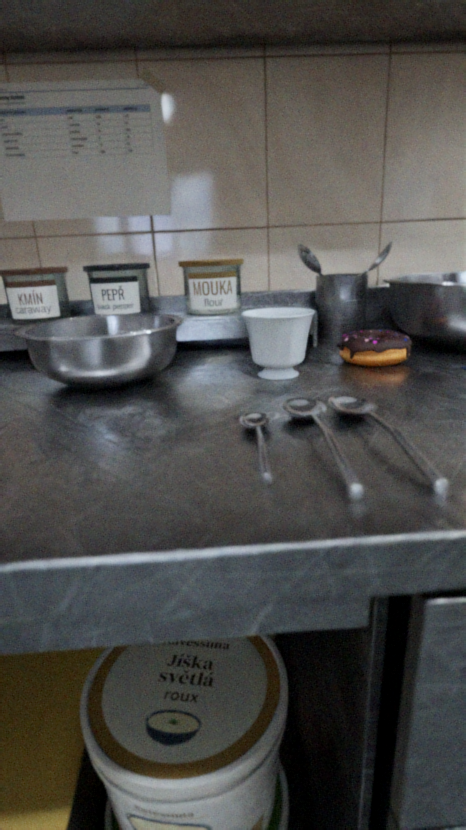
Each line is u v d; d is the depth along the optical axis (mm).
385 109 825
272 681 515
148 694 506
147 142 818
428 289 643
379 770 461
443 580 270
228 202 859
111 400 529
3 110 789
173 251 882
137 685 517
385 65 802
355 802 447
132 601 261
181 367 668
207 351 769
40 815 465
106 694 508
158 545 261
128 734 464
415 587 270
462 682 301
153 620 304
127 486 330
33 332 605
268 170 846
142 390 563
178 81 791
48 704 585
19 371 689
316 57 792
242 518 284
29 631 301
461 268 925
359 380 563
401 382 548
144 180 837
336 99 815
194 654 554
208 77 792
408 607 363
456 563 266
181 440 407
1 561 253
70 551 259
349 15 689
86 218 854
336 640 485
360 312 802
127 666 542
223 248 886
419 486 311
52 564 251
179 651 559
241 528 273
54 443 413
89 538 270
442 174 865
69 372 532
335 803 539
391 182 865
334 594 268
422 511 282
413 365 622
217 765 433
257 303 877
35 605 258
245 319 565
